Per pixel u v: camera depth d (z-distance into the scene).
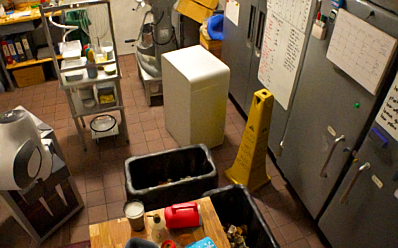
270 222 2.274
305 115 1.964
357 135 1.517
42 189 0.719
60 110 3.332
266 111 2.065
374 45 1.260
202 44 3.551
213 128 2.680
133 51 4.366
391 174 1.325
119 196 2.451
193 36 3.594
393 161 1.302
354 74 1.424
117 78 2.416
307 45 1.841
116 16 3.946
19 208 1.786
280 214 2.329
